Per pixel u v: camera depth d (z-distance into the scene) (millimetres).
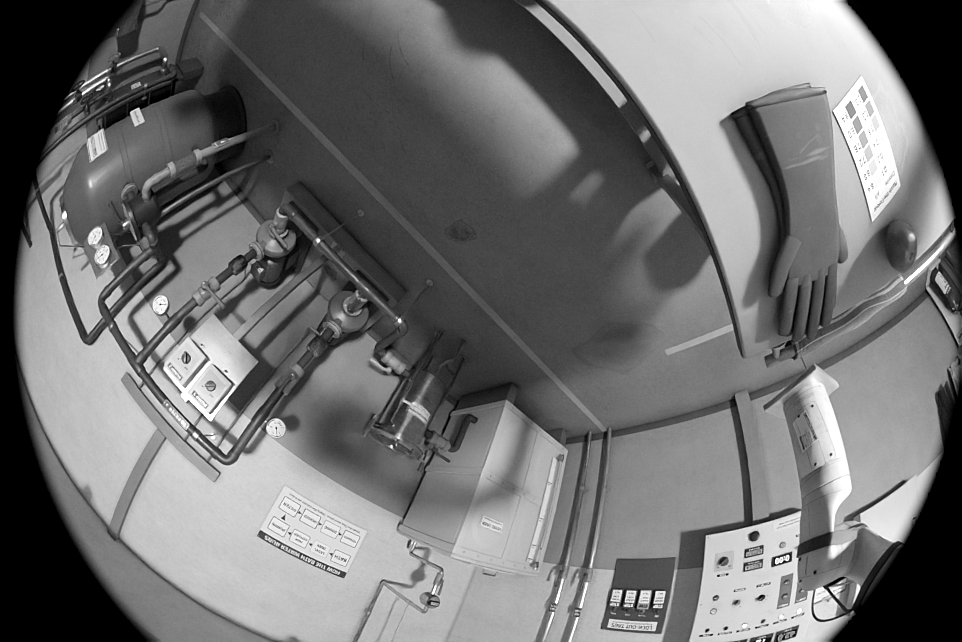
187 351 672
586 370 1682
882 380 482
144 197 552
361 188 1310
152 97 565
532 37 684
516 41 708
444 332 1851
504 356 1824
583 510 1682
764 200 176
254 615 577
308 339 1705
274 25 689
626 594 971
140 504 440
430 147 1082
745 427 1204
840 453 149
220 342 834
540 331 1587
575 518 1614
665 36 125
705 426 1490
